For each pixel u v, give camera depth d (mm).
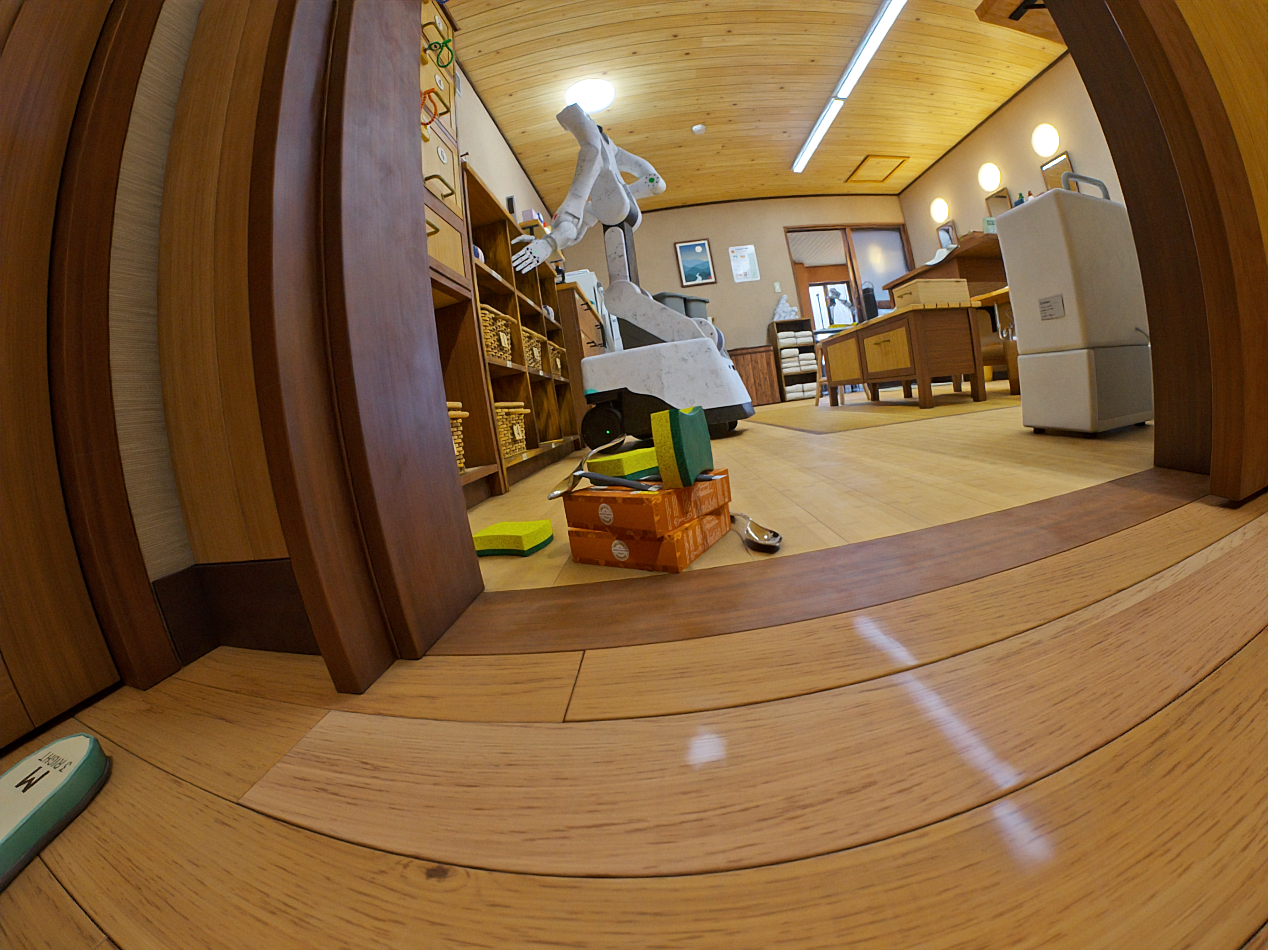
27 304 147
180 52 215
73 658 171
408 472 311
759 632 261
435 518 342
